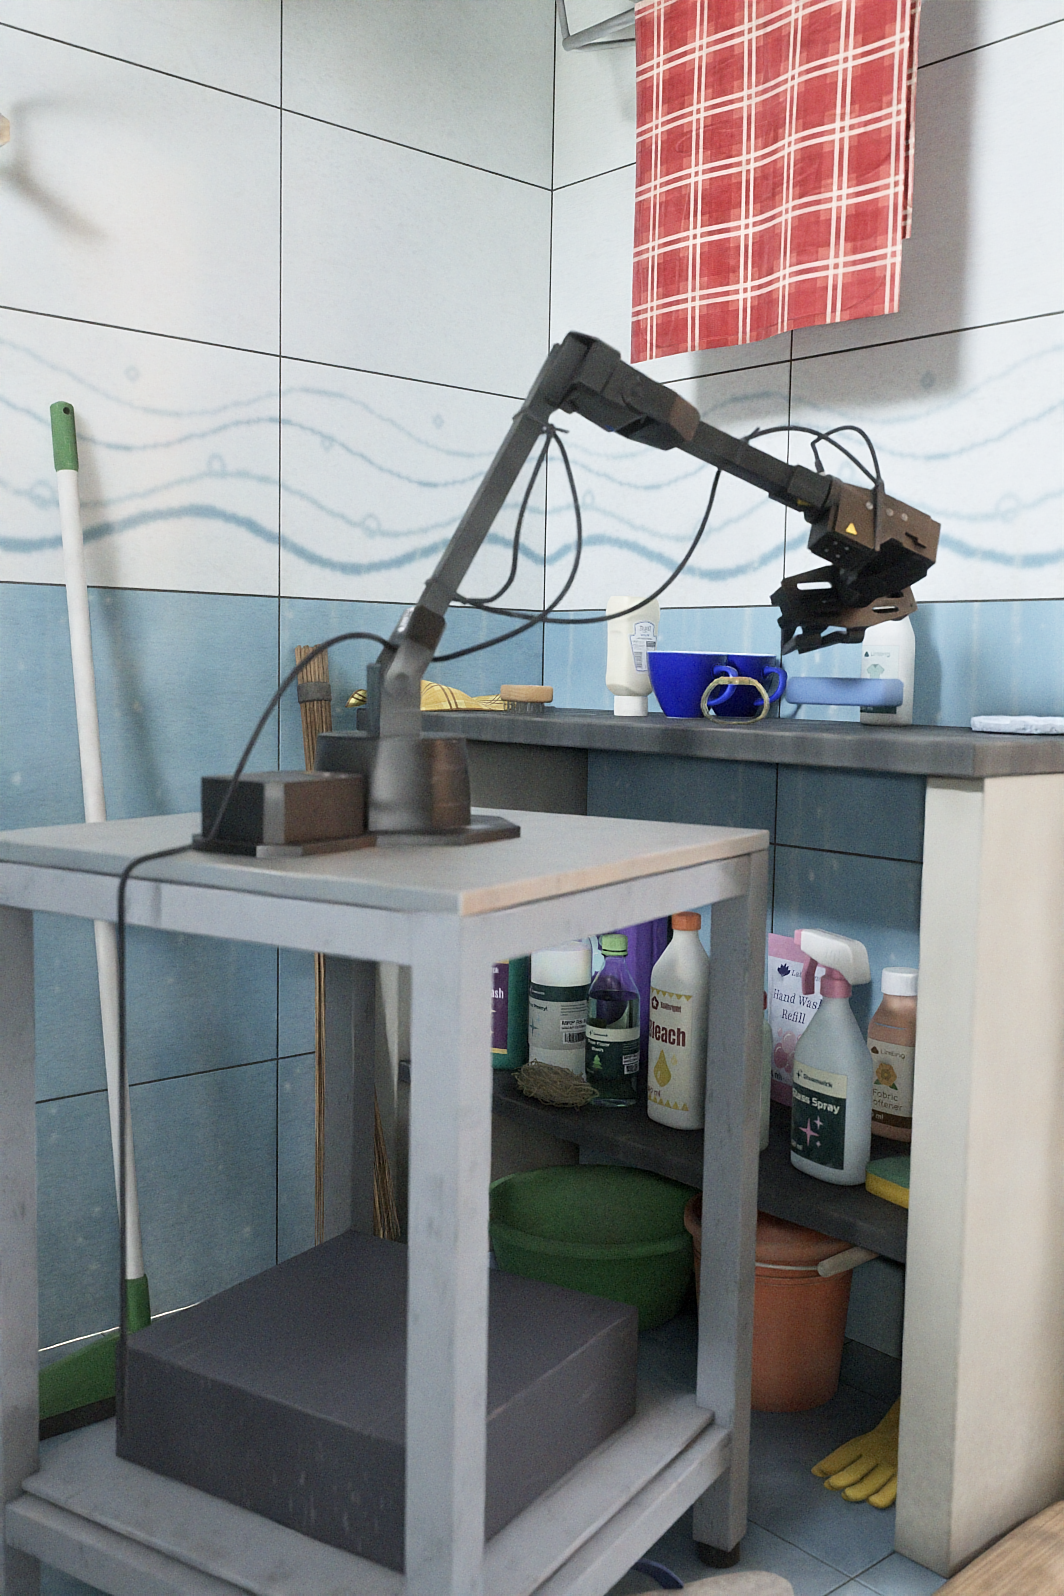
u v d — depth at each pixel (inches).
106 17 67.15
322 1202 73.17
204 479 72.13
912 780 68.79
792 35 63.81
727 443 50.27
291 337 74.67
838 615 56.74
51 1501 47.47
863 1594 52.73
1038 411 63.29
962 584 66.39
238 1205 76.62
